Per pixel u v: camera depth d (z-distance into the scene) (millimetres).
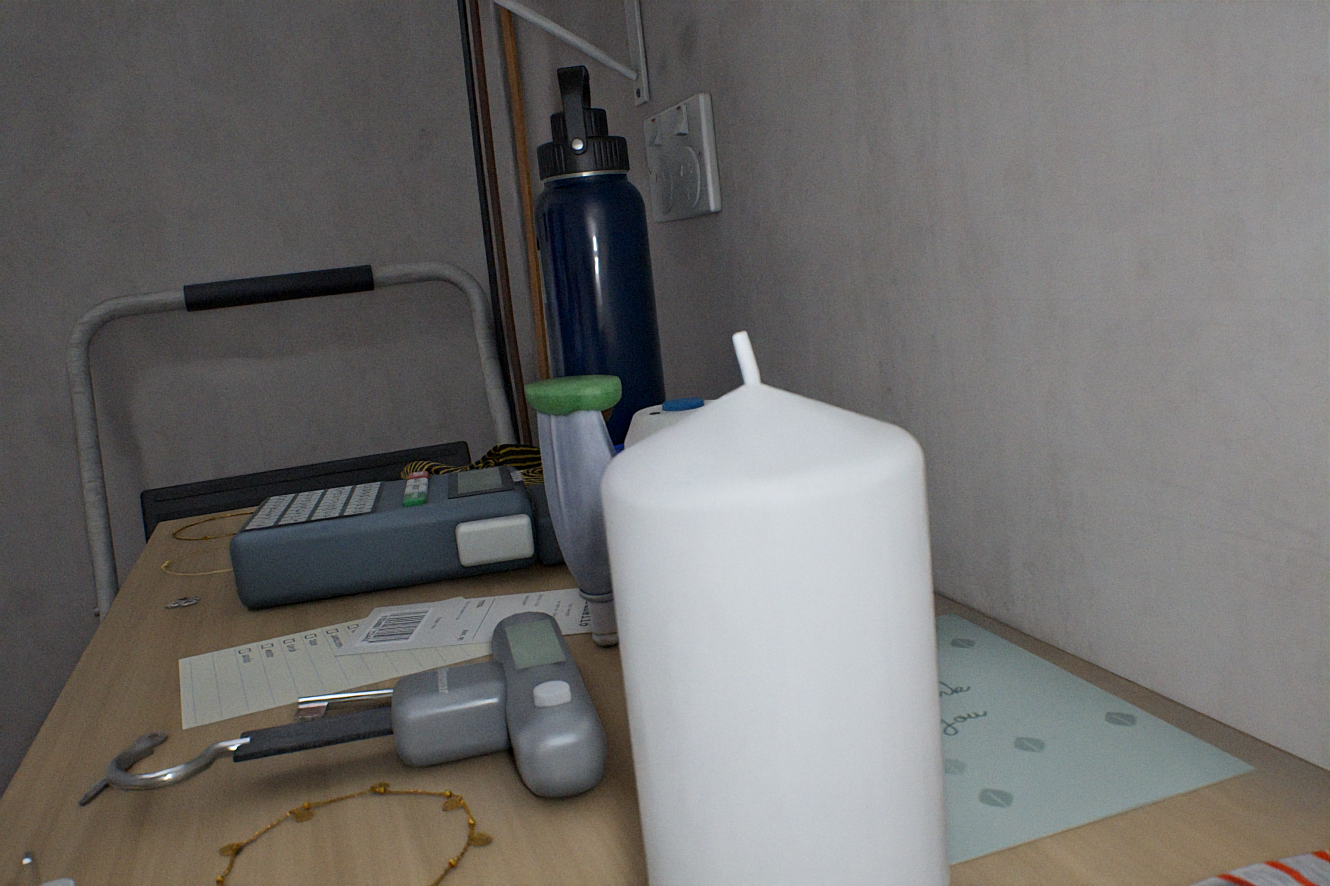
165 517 1117
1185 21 322
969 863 290
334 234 1216
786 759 212
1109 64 355
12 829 366
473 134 1199
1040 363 414
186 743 427
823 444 214
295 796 372
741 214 660
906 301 499
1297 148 293
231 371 1199
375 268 1220
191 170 1159
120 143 1133
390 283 1227
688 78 705
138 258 1153
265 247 1194
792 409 225
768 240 629
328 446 1243
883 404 534
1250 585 333
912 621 220
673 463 217
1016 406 433
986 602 475
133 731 445
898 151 485
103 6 1111
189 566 725
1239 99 308
